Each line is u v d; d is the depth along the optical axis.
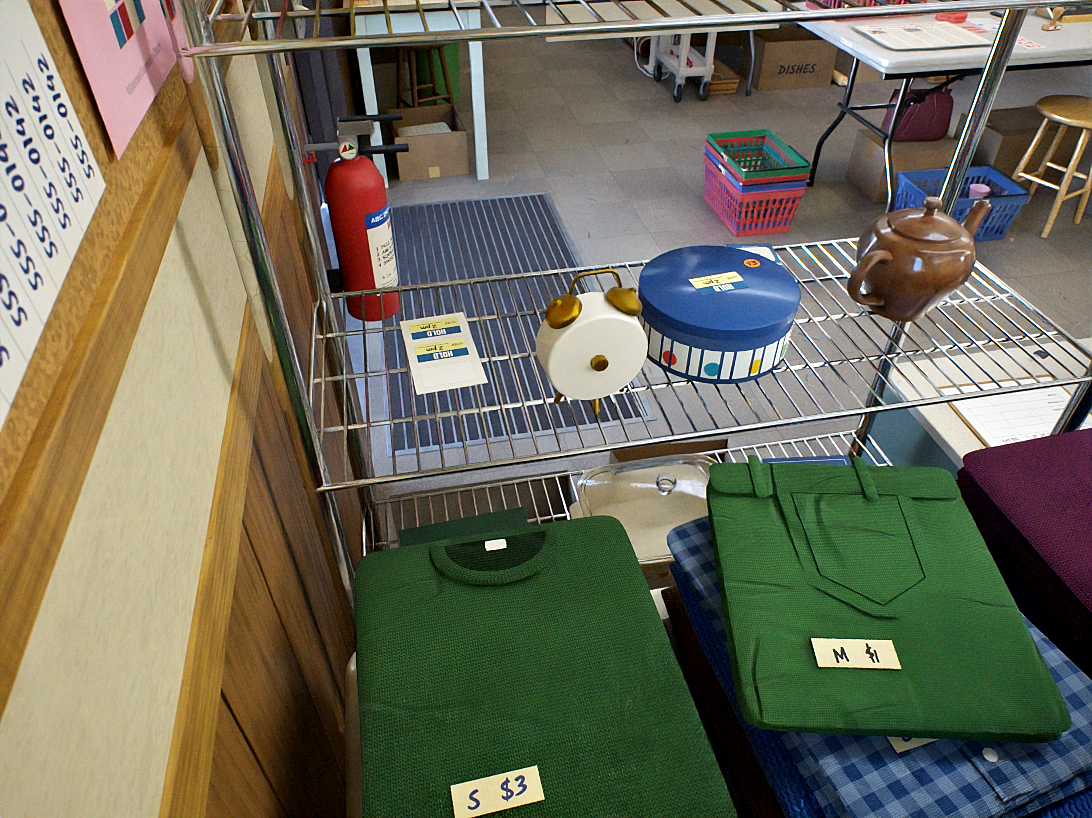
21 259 0.295
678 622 0.773
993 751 0.560
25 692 0.288
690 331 0.821
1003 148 3.257
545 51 5.012
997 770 0.552
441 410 2.276
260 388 0.763
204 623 0.487
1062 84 4.504
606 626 0.639
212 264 0.648
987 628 0.608
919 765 0.559
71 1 0.376
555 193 3.398
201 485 0.537
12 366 0.277
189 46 0.477
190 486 0.513
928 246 0.875
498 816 0.522
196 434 0.541
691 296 0.854
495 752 0.555
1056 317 2.649
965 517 0.695
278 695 0.669
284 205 1.083
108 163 0.409
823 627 0.604
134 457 0.423
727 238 3.082
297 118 1.377
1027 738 0.557
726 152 3.014
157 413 0.469
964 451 1.250
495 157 3.701
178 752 0.417
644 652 0.619
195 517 0.515
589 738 0.566
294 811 0.671
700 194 3.389
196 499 0.522
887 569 0.642
